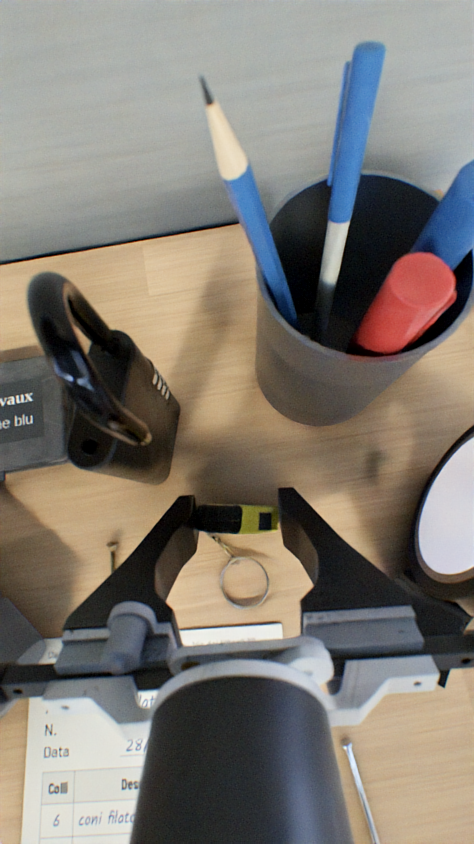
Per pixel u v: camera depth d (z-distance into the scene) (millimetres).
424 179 276
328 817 76
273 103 204
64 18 156
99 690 114
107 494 218
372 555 205
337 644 117
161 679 119
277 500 214
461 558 185
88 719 190
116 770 184
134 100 191
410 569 185
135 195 246
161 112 199
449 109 226
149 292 249
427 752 183
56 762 186
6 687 119
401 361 126
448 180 281
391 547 206
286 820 71
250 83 193
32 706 192
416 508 208
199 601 203
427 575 165
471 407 223
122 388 136
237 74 188
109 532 213
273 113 210
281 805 73
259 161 237
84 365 84
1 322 248
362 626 122
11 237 261
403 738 185
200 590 204
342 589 133
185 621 201
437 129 238
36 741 188
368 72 104
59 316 82
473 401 224
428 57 196
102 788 182
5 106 184
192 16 163
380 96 211
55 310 82
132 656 109
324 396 166
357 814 178
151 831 74
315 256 183
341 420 214
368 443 220
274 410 227
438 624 196
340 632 121
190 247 257
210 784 75
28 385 217
